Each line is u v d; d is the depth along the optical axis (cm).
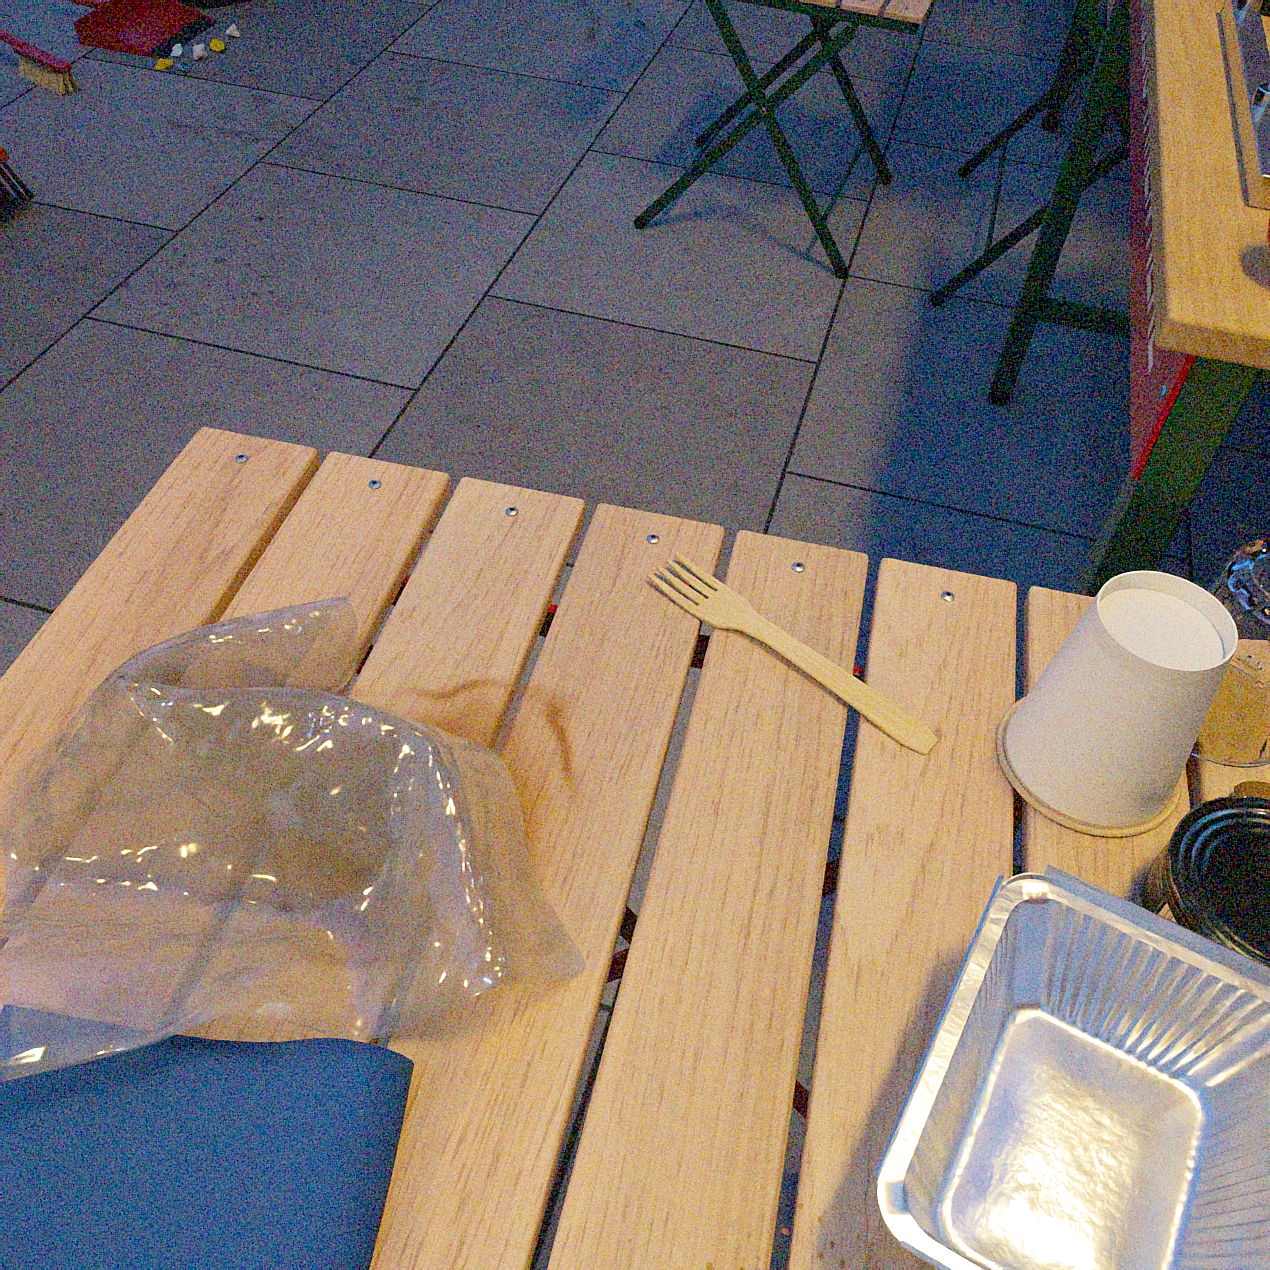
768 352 198.7
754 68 278.1
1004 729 52.5
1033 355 202.2
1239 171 74.1
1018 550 168.3
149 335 192.8
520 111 256.0
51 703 51.1
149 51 265.3
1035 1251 38.0
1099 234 232.2
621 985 43.8
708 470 176.8
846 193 238.3
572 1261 37.3
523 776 49.8
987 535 170.1
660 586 57.3
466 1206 38.2
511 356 194.0
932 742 51.9
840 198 236.8
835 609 57.4
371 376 188.3
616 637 55.4
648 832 133.0
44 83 251.5
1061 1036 43.0
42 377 183.7
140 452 172.9
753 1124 40.4
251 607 55.5
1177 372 68.4
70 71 248.7
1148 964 41.1
